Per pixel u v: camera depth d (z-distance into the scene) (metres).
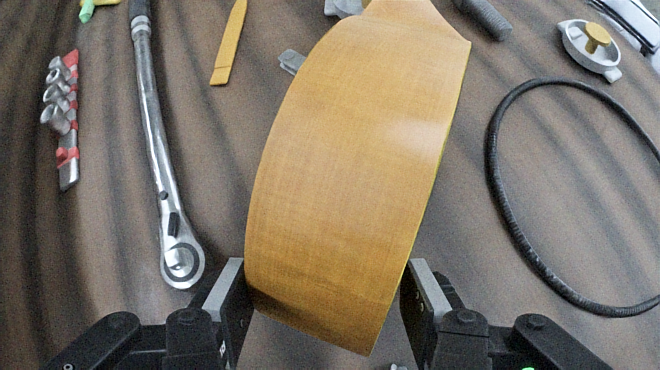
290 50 0.281
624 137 0.229
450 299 0.104
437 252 0.210
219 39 0.313
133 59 0.320
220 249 0.224
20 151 0.257
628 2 1.444
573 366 0.061
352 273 0.095
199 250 0.209
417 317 0.103
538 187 0.221
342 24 0.116
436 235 0.215
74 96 0.305
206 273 0.207
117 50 0.333
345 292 0.098
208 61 0.301
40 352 0.178
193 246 0.210
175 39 0.323
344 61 0.102
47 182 0.266
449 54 0.104
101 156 0.269
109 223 0.240
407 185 0.089
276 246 0.101
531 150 0.233
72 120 0.285
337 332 0.110
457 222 0.217
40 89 0.330
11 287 0.181
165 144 0.250
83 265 0.227
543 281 0.194
